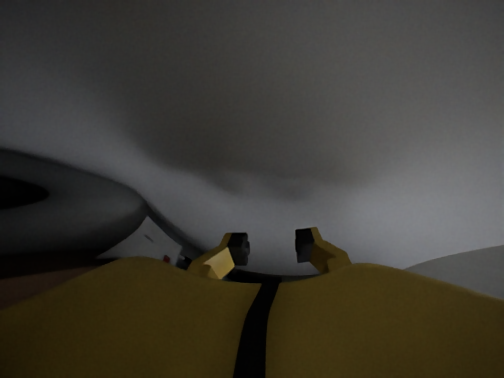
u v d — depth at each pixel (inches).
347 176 2.78
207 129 2.96
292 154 2.94
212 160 3.75
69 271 6.85
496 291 4.79
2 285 6.39
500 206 2.39
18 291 6.49
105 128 3.80
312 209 4.13
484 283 4.65
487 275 4.27
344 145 2.21
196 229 9.36
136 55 2.00
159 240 9.96
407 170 2.06
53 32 2.35
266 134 2.74
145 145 3.88
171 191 6.10
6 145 7.49
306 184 3.46
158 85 2.15
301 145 2.69
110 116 3.28
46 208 8.48
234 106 2.34
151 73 2.07
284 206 4.41
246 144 3.08
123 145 4.31
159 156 4.23
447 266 4.55
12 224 8.14
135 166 5.63
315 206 3.98
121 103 2.80
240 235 3.29
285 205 4.36
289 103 2.00
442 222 2.86
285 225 5.28
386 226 3.47
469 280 4.80
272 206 4.59
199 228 8.88
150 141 3.62
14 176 8.40
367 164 2.18
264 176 3.69
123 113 3.02
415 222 3.03
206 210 6.29
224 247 2.88
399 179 2.20
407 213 2.84
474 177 2.07
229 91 1.98
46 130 5.05
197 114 2.60
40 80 3.21
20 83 3.51
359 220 3.74
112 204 9.53
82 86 2.88
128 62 2.12
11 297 6.45
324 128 2.16
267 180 3.77
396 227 3.37
